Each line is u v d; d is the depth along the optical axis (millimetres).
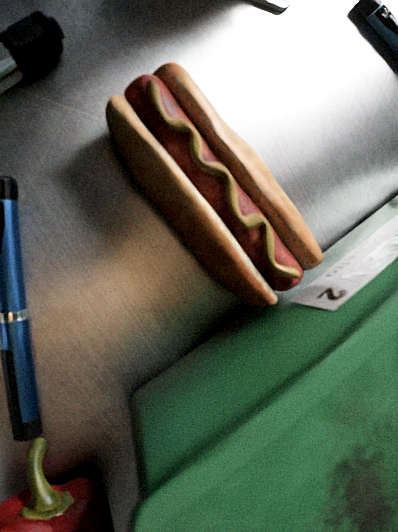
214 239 191
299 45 245
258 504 123
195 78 225
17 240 191
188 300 232
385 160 271
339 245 245
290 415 125
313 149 252
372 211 270
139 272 222
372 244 210
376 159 269
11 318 187
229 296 240
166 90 179
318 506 131
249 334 200
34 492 178
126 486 227
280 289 203
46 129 202
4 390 203
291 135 247
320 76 251
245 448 121
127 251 220
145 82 173
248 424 122
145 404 193
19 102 197
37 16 174
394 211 240
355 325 145
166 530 114
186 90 179
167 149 185
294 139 247
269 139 242
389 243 196
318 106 252
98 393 219
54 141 204
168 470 128
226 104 232
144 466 139
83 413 217
